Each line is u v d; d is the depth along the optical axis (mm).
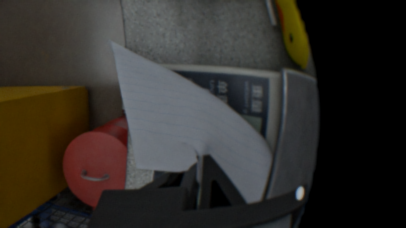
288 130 89
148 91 134
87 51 1253
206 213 52
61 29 1322
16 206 912
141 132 107
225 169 115
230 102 153
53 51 1383
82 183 921
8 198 876
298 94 76
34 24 1426
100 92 1253
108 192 82
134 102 125
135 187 294
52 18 1342
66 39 1316
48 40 1389
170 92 133
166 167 90
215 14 191
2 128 834
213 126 114
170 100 127
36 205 1008
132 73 149
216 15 190
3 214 860
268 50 151
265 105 119
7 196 871
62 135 1118
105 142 845
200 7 201
